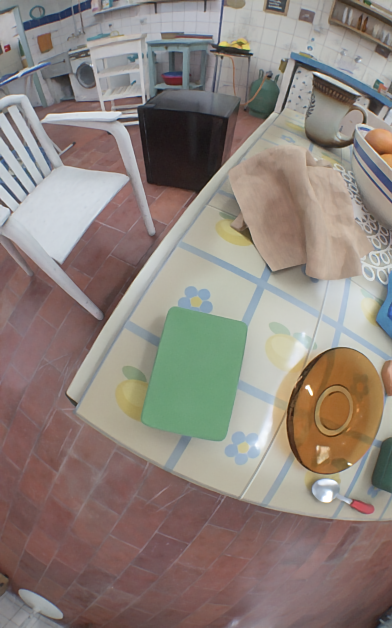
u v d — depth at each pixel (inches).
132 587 18.61
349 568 17.66
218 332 6.61
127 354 7.44
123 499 27.43
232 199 10.02
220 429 5.67
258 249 9.00
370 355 7.67
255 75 56.45
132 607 15.22
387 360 7.50
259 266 8.79
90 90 67.90
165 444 6.47
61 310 38.17
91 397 6.86
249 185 8.66
